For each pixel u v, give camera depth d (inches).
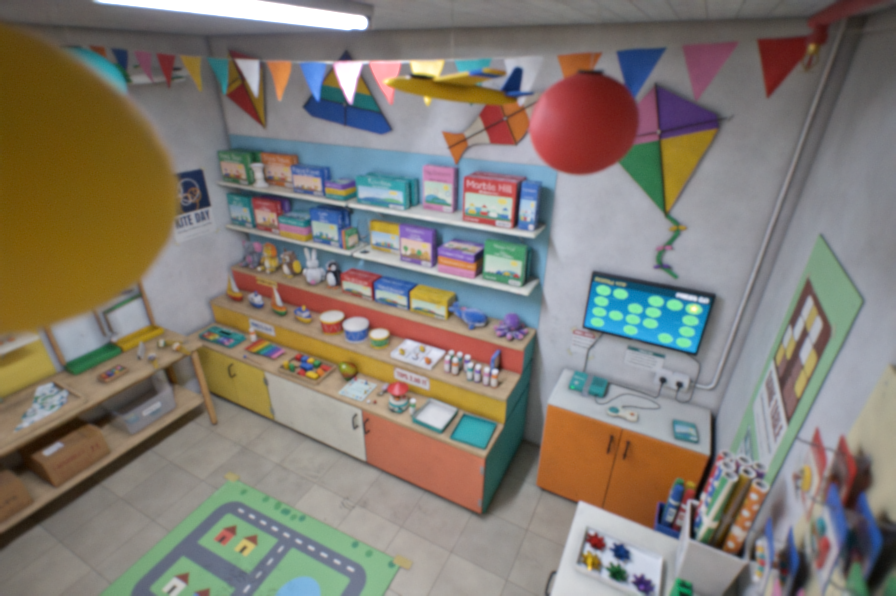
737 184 79.95
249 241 142.81
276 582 92.63
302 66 73.30
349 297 125.89
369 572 94.63
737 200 80.93
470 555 98.30
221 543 100.07
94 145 11.18
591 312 99.97
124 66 91.73
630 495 99.50
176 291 131.33
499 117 94.05
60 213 10.64
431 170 103.47
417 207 109.69
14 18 81.62
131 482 114.65
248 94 122.89
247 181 127.85
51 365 107.33
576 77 31.39
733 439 79.40
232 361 128.59
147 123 13.40
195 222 131.58
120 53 90.39
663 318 93.02
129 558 97.03
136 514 106.52
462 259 103.46
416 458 106.99
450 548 99.68
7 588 91.27
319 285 132.59
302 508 108.36
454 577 94.03
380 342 116.22
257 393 129.39
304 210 132.06
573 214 95.79
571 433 100.11
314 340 124.07
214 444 126.37
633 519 101.88
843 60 67.38
